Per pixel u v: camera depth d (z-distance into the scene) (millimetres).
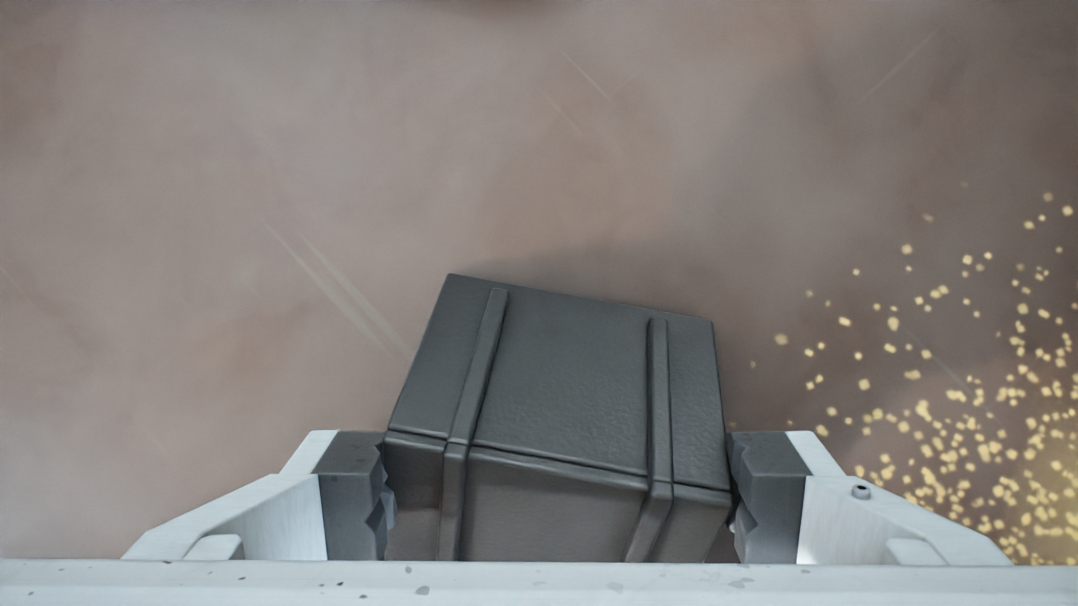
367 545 109
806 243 153
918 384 150
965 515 147
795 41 159
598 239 153
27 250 152
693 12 159
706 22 159
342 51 158
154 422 148
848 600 65
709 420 125
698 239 153
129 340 150
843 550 99
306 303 151
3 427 147
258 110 156
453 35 158
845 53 159
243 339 150
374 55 158
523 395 124
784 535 107
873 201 155
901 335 151
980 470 148
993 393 150
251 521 96
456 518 118
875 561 94
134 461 147
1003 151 156
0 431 147
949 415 149
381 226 153
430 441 113
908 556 83
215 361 149
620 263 152
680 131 156
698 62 158
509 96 157
